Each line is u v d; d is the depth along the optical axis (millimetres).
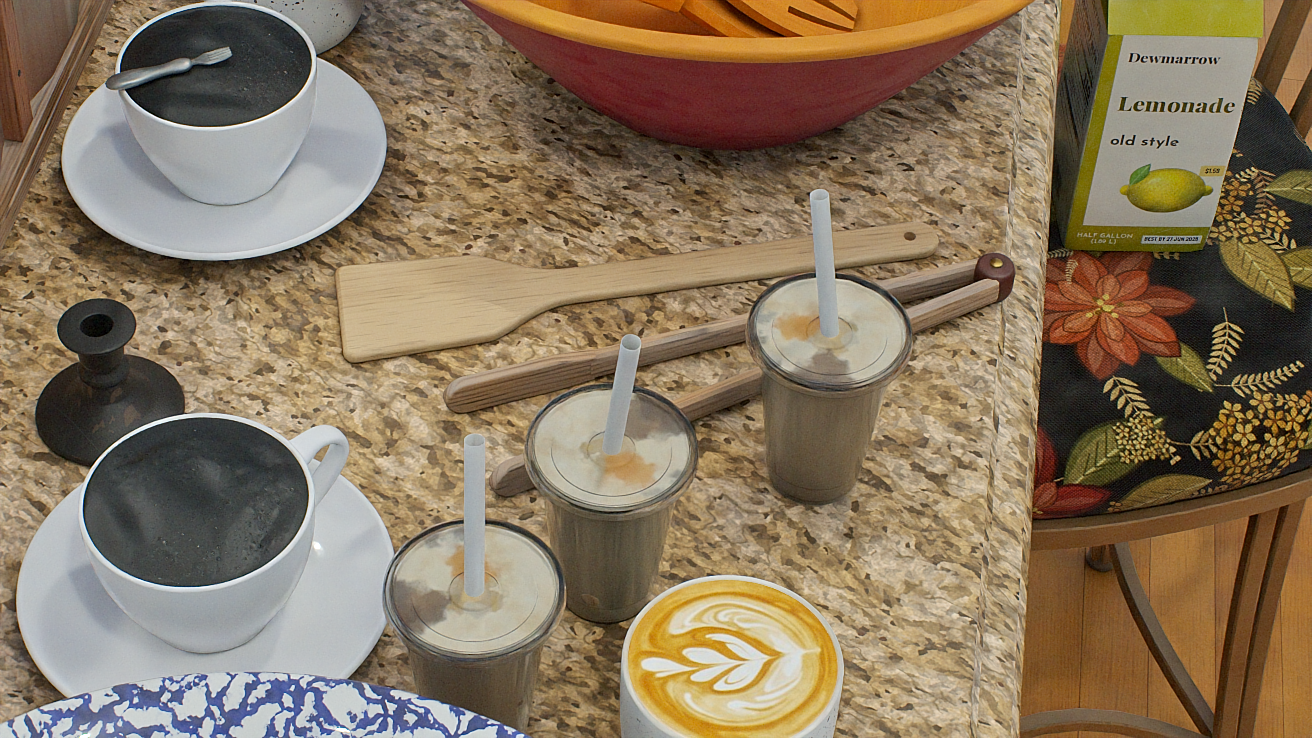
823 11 1341
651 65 1157
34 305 1214
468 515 969
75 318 1131
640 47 1135
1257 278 1684
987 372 1207
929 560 1129
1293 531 1814
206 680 975
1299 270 1693
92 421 1150
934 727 1069
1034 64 1370
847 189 1289
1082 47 1636
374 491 1144
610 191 1281
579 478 1038
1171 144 1630
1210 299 1669
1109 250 1696
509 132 1308
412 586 997
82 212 1257
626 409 1020
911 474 1163
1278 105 1823
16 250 1238
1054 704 2210
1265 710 2214
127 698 970
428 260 1235
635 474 1040
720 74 1156
